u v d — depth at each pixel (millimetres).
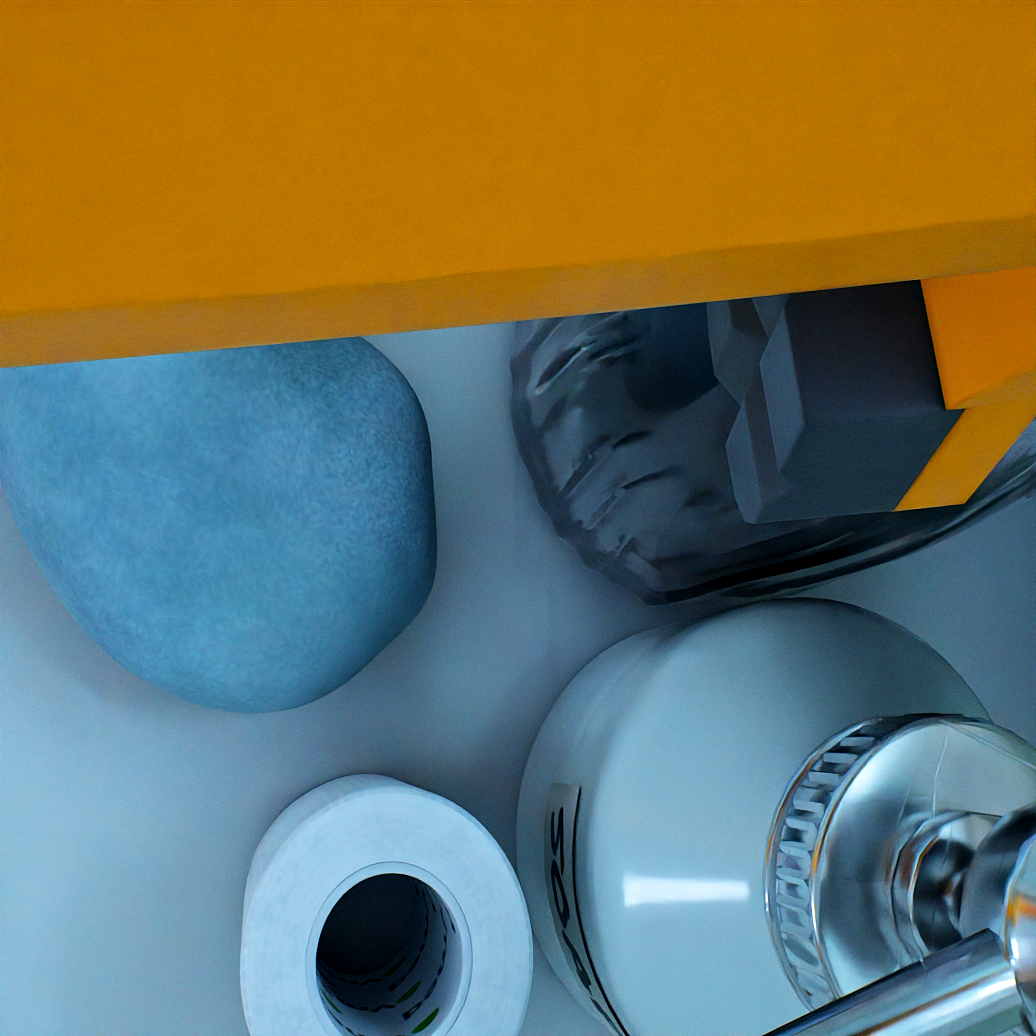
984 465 100
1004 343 89
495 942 241
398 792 241
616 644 317
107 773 307
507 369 327
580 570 326
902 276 58
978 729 203
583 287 54
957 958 164
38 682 307
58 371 269
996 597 340
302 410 274
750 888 226
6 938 302
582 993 286
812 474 98
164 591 270
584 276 53
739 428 106
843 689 237
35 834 304
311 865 238
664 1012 239
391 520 278
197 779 310
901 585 337
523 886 309
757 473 102
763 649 244
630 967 240
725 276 55
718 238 52
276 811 312
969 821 196
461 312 55
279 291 51
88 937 304
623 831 241
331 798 247
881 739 202
